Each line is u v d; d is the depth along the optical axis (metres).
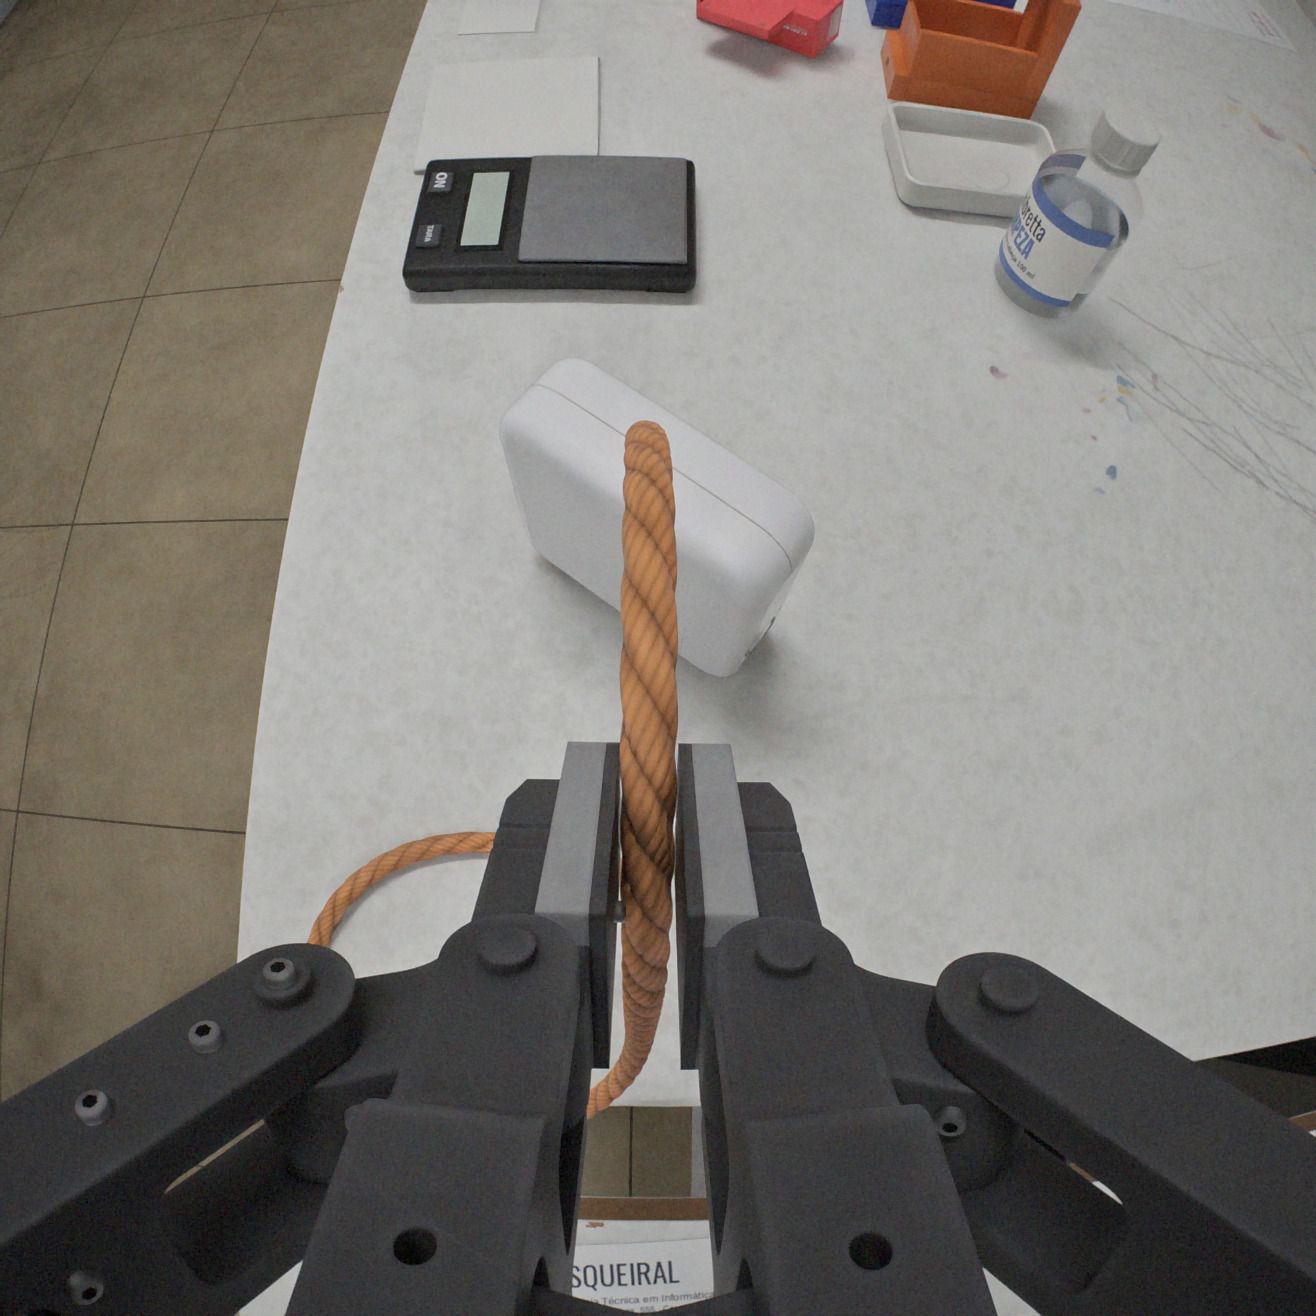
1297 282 0.373
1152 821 0.286
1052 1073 0.056
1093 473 0.327
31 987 0.938
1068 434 0.331
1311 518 0.328
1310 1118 0.267
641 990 0.122
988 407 0.333
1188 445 0.334
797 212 0.360
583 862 0.083
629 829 0.104
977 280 0.353
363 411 0.320
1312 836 0.286
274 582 1.119
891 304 0.346
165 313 1.250
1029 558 0.314
